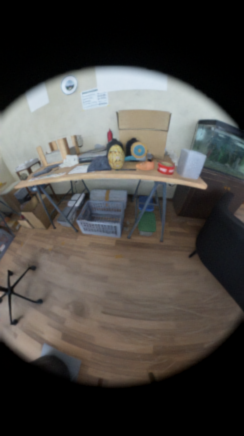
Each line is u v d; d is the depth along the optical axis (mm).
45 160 858
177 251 981
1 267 951
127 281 855
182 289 738
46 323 614
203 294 664
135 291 792
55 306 721
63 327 607
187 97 465
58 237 1224
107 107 712
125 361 431
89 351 489
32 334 528
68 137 1009
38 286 834
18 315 619
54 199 1817
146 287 803
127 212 1406
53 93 567
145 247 1055
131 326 610
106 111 747
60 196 1857
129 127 574
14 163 1325
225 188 722
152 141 624
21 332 518
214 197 864
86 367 400
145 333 561
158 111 441
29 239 1237
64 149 762
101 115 786
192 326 520
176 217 1284
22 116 721
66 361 414
